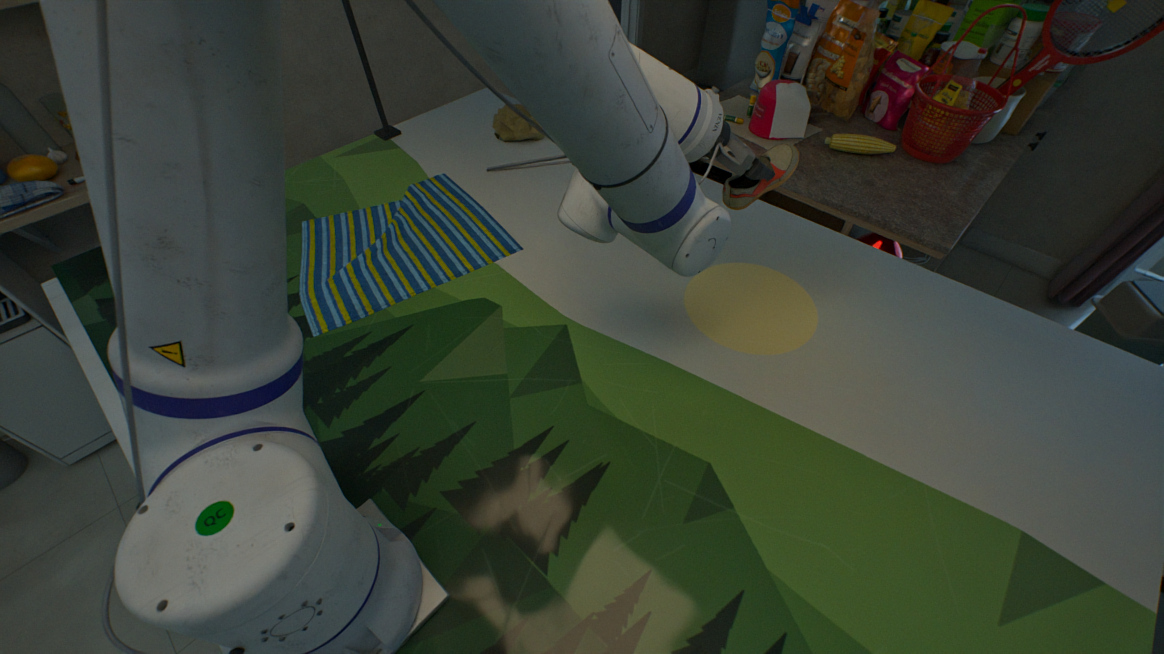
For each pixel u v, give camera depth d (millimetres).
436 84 2298
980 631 595
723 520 689
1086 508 692
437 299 998
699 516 694
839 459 748
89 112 313
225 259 390
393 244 1112
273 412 501
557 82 349
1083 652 579
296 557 394
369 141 1451
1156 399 809
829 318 943
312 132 2018
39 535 1552
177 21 293
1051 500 700
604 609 618
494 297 999
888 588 628
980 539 666
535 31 312
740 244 1099
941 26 1435
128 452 781
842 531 677
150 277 377
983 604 614
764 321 941
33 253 1600
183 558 382
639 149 435
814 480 726
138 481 418
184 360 425
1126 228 1841
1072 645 584
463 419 807
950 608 612
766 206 1194
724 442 771
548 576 645
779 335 917
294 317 971
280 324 479
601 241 720
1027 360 868
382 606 549
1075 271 2040
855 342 902
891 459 747
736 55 3325
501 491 724
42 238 1545
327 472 509
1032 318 934
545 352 899
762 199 1613
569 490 723
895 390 830
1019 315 940
